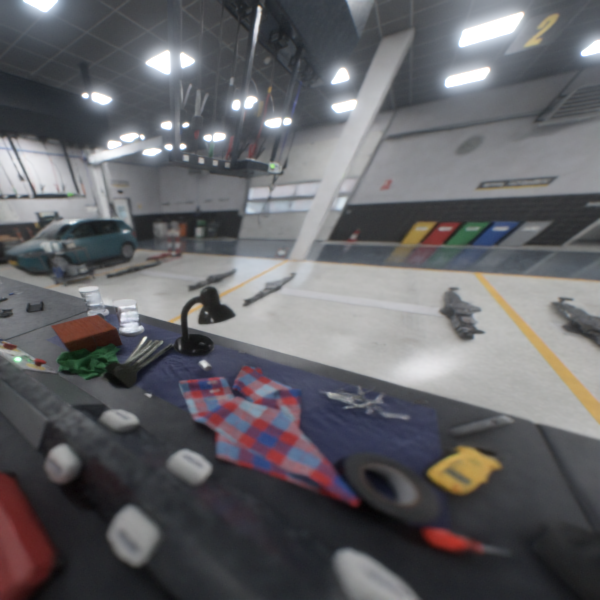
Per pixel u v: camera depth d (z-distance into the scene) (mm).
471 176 5817
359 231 7791
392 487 407
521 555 325
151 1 2437
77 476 423
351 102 5230
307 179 7576
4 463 485
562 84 4514
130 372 680
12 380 591
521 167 5355
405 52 3257
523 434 485
